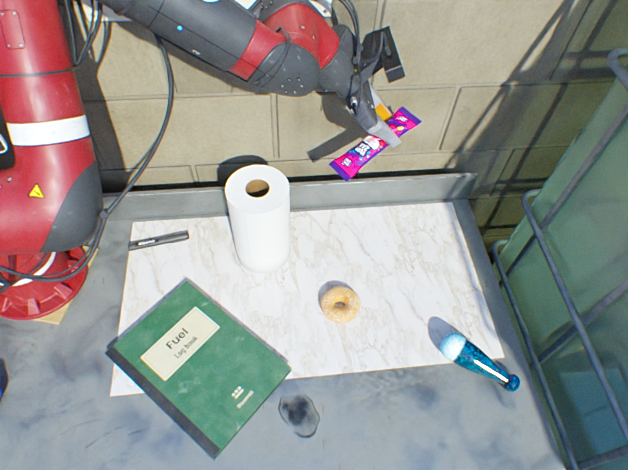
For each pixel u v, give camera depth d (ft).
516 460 2.942
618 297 2.921
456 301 3.538
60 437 2.897
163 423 2.969
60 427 2.929
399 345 3.323
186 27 1.927
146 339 3.201
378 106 3.184
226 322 3.296
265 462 2.871
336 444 2.947
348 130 3.634
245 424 2.988
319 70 2.311
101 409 2.999
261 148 3.684
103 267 3.571
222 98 3.262
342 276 3.614
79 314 3.351
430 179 3.843
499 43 3.151
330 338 3.329
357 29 2.622
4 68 2.148
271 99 3.335
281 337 3.316
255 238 3.212
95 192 2.493
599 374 3.076
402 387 3.165
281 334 3.329
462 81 3.374
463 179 3.891
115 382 3.091
